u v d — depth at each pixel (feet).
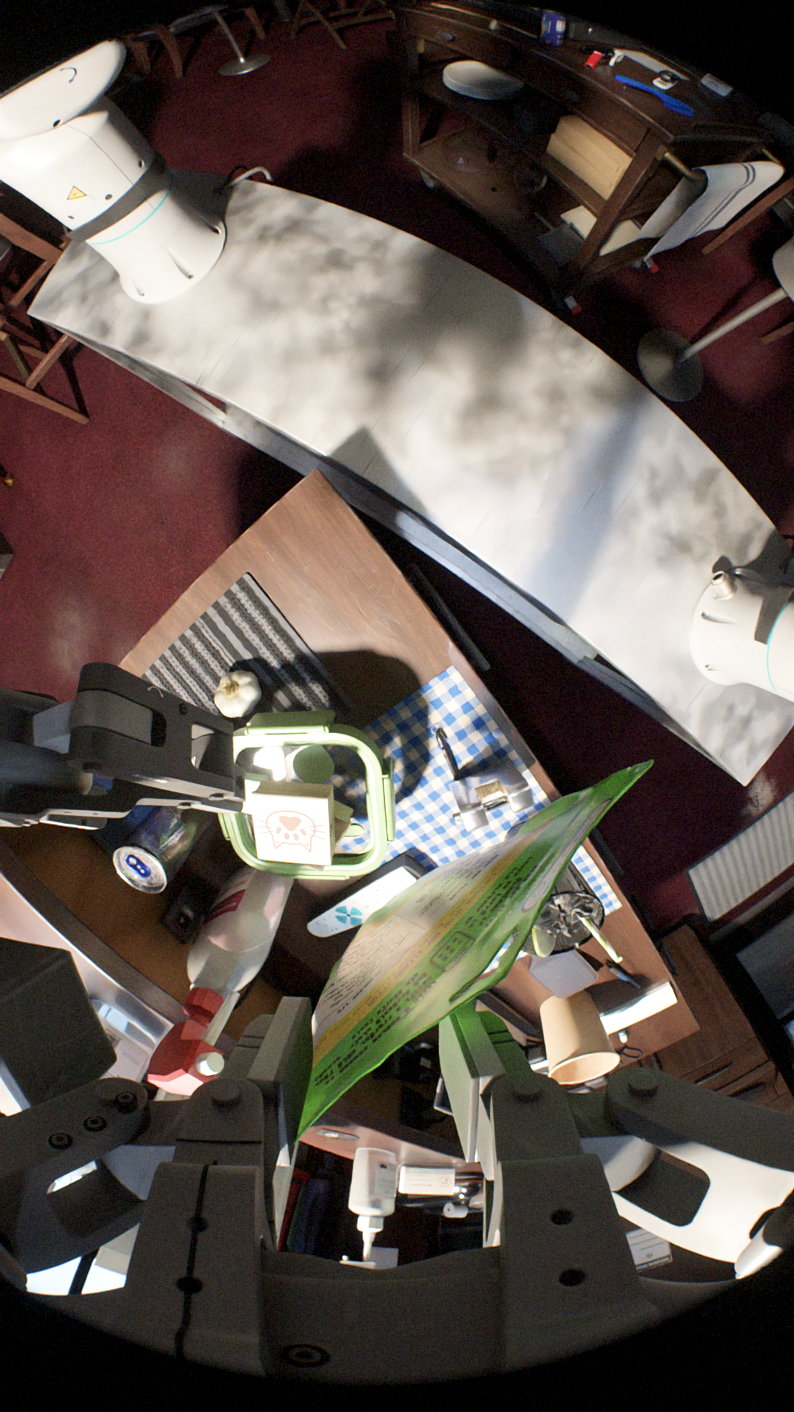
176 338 1.255
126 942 1.465
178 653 1.346
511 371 1.225
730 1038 3.099
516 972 1.727
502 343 1.193
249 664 1.336
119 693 0.288
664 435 1.227
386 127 2.345
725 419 3.197
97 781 1.445
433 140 2.092
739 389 3.045
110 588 4.406
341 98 2.124
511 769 1.277
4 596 4.559
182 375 1.306
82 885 1.464
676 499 1.297
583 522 1.371
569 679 4.289
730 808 4.616
